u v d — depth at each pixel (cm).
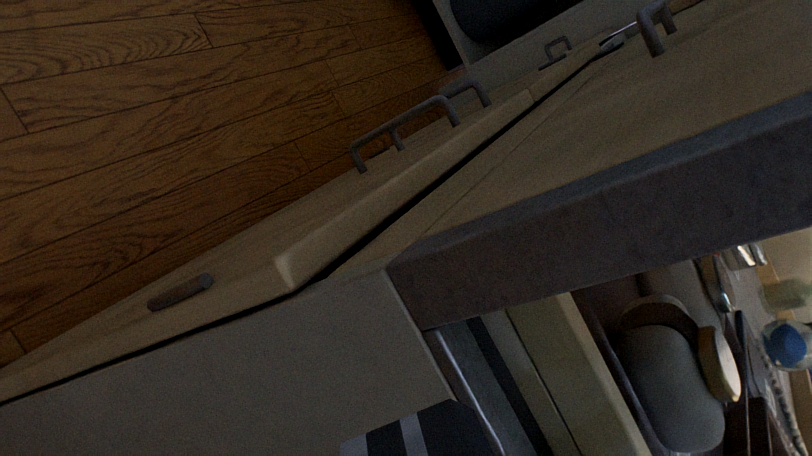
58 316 75.2
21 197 76.5
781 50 21.9
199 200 98.3
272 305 25.7
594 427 23.3
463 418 5.9
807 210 14.5
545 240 18.0
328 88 137.3
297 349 25.5
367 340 23.3
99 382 35.3
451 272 20.1
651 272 34.0
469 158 93.7
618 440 23.0
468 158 93.4
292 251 25.2
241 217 104.1
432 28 188.5
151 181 92.3
